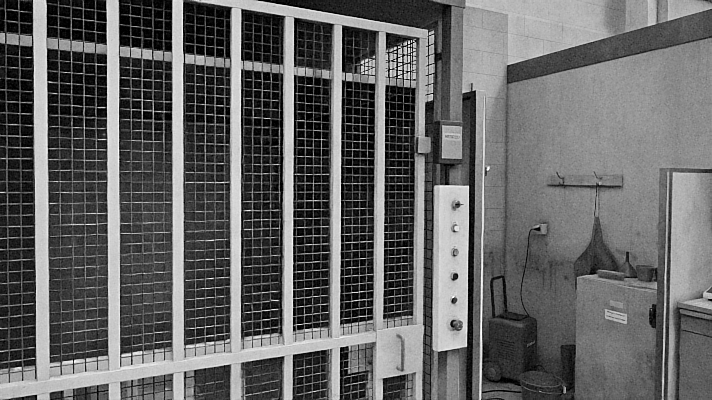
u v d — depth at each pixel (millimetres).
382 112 1837
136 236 3073
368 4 1937
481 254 2186
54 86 2034
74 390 1439
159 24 2204
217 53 2697
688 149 3281
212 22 2171
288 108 1675
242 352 1625
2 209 1705
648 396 3057
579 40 5120
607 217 3798
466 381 2276
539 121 4367
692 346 2716
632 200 3622
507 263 4712
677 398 2824
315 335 1843
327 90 2078
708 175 2901
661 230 2771
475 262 2170
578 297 3491
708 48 3172
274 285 3477
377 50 1831
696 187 2851
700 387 2681
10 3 1955
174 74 1511
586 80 3952
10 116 1890
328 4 1941
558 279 4199
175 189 1521
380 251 1849
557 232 4205
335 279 1770
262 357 1656
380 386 1864
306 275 3085
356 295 2506
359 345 1922
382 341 1857
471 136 2176
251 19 2127
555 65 4209
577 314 3499
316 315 2952
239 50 1597
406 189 2104
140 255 3086
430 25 2090
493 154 4649
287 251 1687
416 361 1927
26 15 2097
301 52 2663
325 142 2825
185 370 1547
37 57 1354
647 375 3061
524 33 4781
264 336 1759
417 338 1926
